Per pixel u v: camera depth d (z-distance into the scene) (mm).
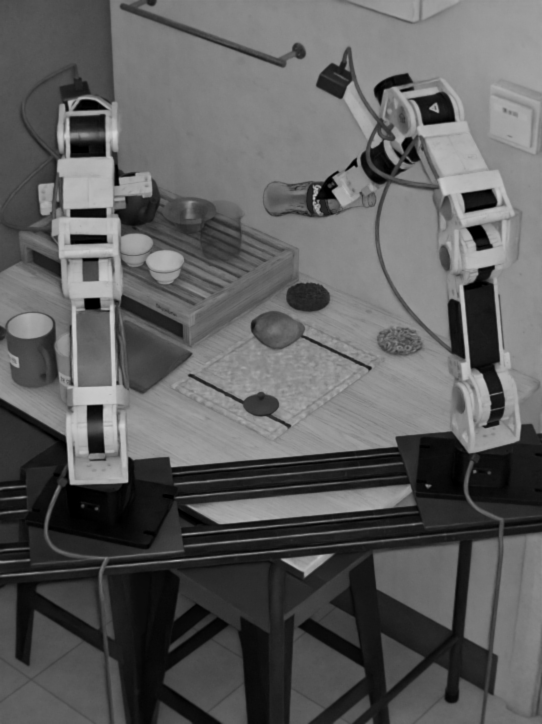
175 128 3054
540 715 3092
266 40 2810
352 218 2859
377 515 2389
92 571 2339
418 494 2408
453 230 2277
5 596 3369
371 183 2464
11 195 2421
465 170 2295
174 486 2417
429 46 2587
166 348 2754
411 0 2398
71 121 2347
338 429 2616
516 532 2411
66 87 2526
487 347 2360
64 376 2633
